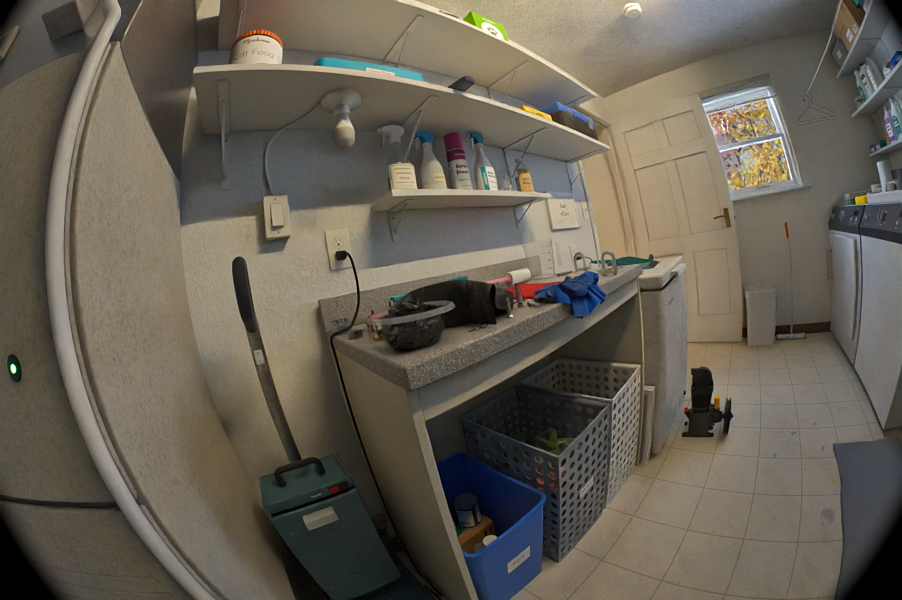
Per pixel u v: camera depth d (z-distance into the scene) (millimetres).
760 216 1409
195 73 356
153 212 343
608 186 2506
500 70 1118
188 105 535
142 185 288
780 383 893
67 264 106
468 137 1028
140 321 254
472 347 427
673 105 1709
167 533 121
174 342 380
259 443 606
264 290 676
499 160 1250
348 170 842
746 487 510
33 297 70
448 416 975
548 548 636
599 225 2665
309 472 515
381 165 910
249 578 215
